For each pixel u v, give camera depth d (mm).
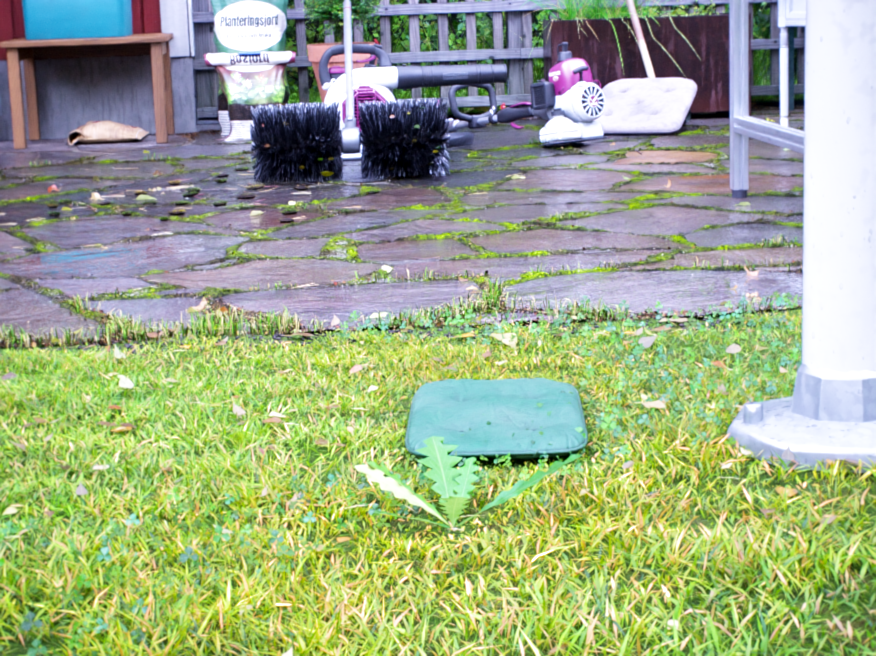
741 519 2078
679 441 2366
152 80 7657
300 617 1818
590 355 3009
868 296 2318
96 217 5020
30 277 4015
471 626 1758
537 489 2250
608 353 3024
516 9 7732
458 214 4826
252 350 3095
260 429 2533
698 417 2533
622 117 6954
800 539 1941
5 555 2048
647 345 2991
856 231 2300
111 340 3258
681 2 7784
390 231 4538
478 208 4908
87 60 7619
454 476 2167
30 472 2364
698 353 2999
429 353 2981
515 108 6813
